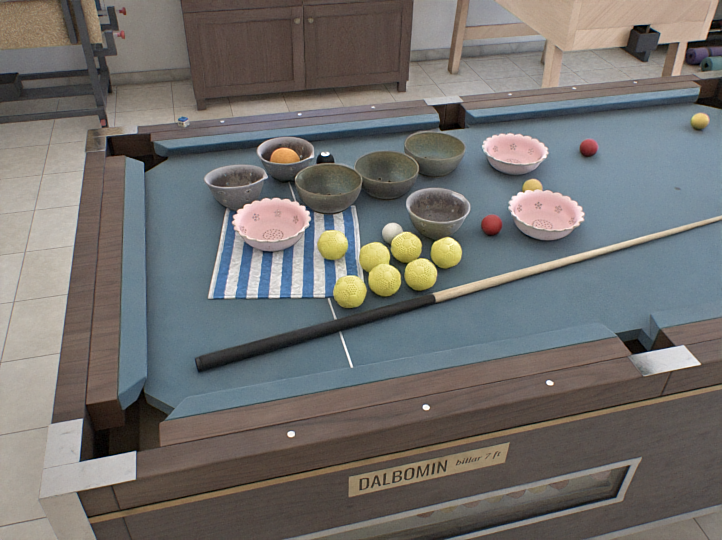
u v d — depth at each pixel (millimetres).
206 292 1408
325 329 1297
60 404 1111
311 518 1189
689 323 1304
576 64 4618
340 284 1343
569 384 1168
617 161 1895
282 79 3916
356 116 2002
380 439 1100
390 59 4014
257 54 3789
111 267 1405
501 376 1181
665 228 1632
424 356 1220
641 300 1415
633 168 1865
